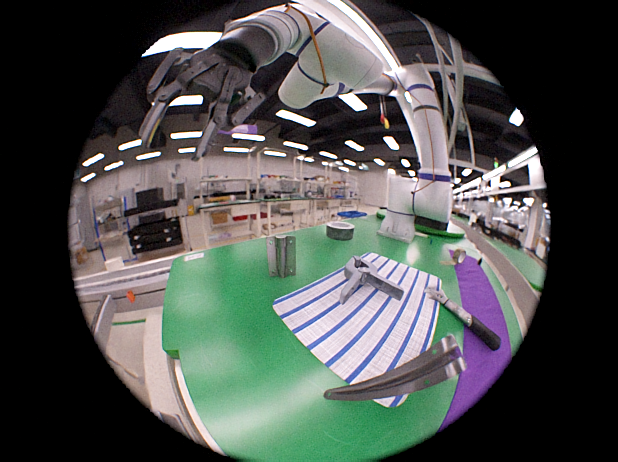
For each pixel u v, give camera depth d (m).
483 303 0.112
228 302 0.210
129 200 2.416
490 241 0.537
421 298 0.212
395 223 0.590
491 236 0.671
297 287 0.277
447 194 0.350
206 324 0.149
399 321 0.171
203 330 0.136
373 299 0.235
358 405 0.056
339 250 0.465
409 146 4.062
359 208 8.451
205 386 0.054
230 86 0.069
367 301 0.231
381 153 5.983
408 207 0.532
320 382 0.094
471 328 0.080
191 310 0.164
